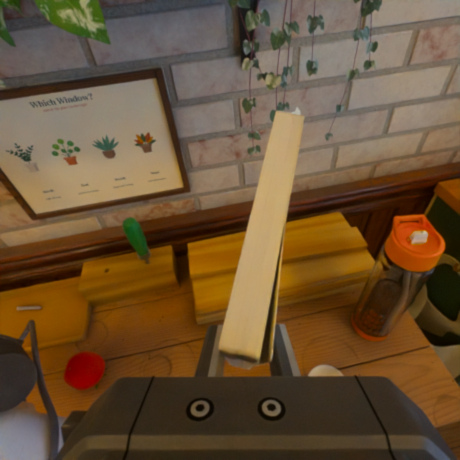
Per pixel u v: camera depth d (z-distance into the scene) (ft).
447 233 2.394
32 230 2.047
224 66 1.559
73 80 1.445
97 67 1.455
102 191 1.918
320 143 2.023
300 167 2.134
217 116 1.740
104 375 1.753
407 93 1.889
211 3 1.367
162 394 0.302
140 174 1.887
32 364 0.643
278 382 0.315
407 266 1.267
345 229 2.081
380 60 1.706
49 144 1.640
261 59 1.571
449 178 2.413
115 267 2.031
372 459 0.240
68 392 1.701
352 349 1.755
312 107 1.827
